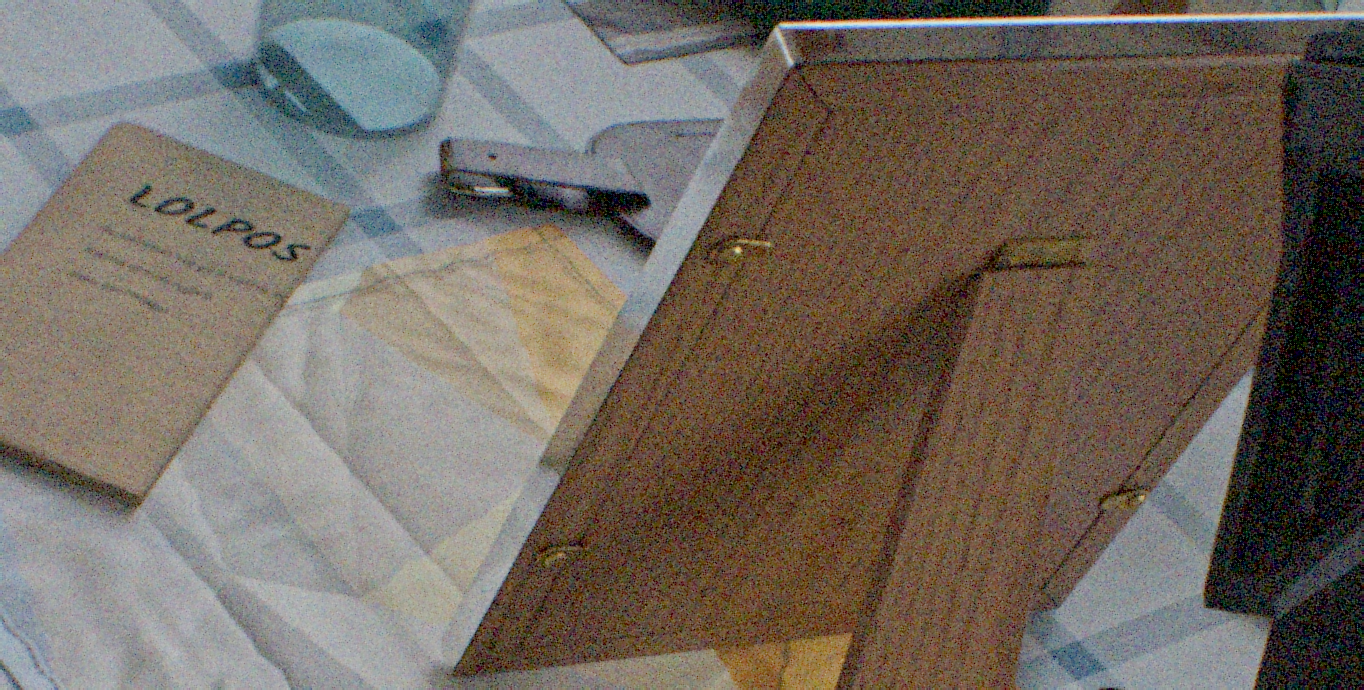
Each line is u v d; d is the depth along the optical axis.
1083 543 0.899
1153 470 0.875
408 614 0.866
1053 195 0.743
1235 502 0.525
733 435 0.789
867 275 0.747
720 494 0.812
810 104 0.683
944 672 0.822
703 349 0.752
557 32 1.080
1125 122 0.727
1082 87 0.709
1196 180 0.757
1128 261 0.778
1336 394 0.542
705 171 0.708
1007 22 0.700
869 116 0.693
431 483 0.905
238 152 0.991
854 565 0.867
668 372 0.755
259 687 0.833
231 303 0.931
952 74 0.690
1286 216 0.580
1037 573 0.906
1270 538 0.528
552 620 0.840
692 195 0.714
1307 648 0.601
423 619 0.866
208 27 1.034
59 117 0.982
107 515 0.864
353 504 0.891
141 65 1.011
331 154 1.002
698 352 0.752
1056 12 1.037
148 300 0.923
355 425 0.914
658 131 1.045
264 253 0.952
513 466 0.919
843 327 0.763
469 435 0.923
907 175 0.717
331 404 0.918
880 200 0.722
